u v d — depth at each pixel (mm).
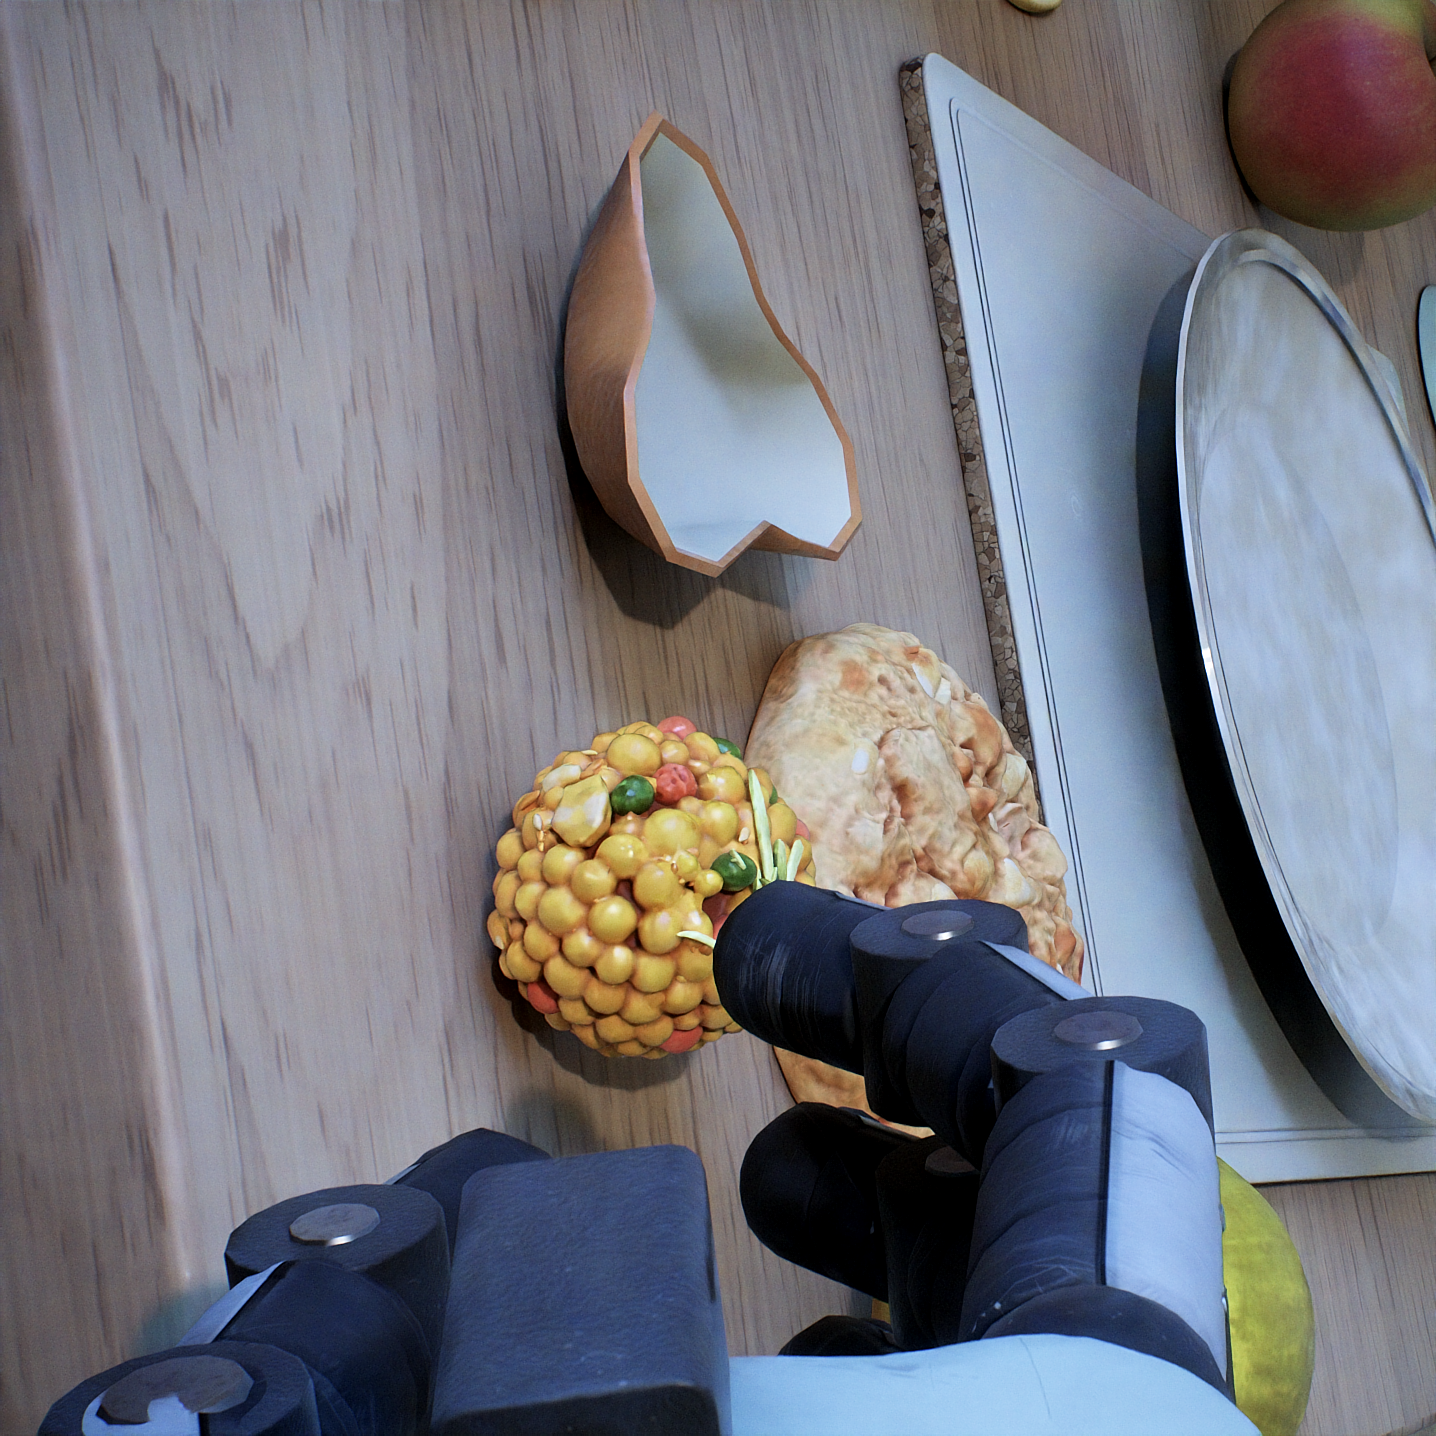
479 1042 404
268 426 392
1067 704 590
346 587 399
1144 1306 211
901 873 478
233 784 370
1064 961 515
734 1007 303
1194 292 651
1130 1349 207
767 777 413
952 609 568
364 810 392
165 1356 267
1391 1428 685
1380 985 698
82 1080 352
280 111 409
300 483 395
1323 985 642
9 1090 356
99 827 353
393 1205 294
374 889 390
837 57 575
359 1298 280
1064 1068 250
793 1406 187
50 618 358
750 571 500
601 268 450
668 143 462
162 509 369
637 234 446
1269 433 723
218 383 384
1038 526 596
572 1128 419
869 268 567
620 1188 183
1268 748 675
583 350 447
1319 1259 668
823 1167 304
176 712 363
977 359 588
